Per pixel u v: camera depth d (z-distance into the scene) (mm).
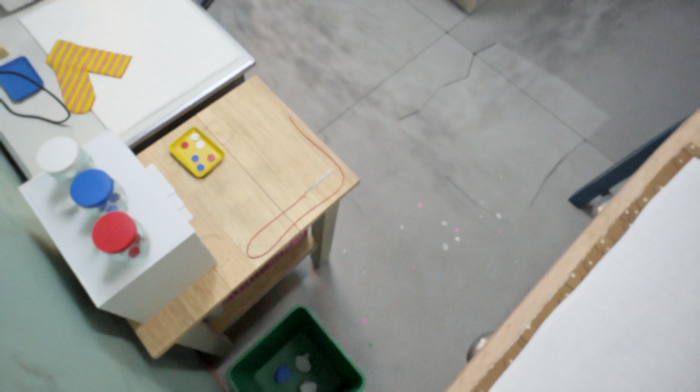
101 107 1028
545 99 1969
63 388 508
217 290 881
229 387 1450
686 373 824
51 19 1135
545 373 811
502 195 1766
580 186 1793
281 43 2064
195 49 1107
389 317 1556
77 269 685
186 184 975
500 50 2080
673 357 833
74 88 1044
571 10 2200
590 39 2123
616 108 1959
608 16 2188
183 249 734
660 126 1924
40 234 831
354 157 1820
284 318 1213
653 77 2035
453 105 1942
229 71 1084
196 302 870
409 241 1675
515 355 823
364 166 1803
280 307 1560
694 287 888
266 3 2167
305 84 1969
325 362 1485
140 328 847
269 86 1959
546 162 1835
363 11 2162
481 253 1663
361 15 2151
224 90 1150
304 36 2086
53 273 743
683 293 882
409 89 1973
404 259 1645
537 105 1954
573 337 839
